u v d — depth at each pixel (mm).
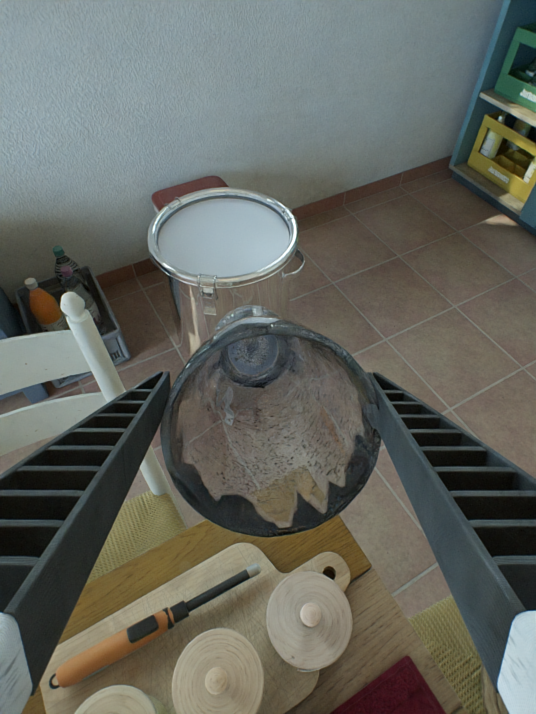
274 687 462
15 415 670
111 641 461
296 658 404
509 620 74
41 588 80
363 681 479
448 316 1829
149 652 479
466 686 735
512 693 73
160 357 1688
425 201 2303
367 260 2027
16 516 103
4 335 1304
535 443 1494
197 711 381
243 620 497
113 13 1262
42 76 1281
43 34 1217
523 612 73
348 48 1691
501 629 77
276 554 554
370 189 2286
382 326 1793
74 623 508
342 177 2138
